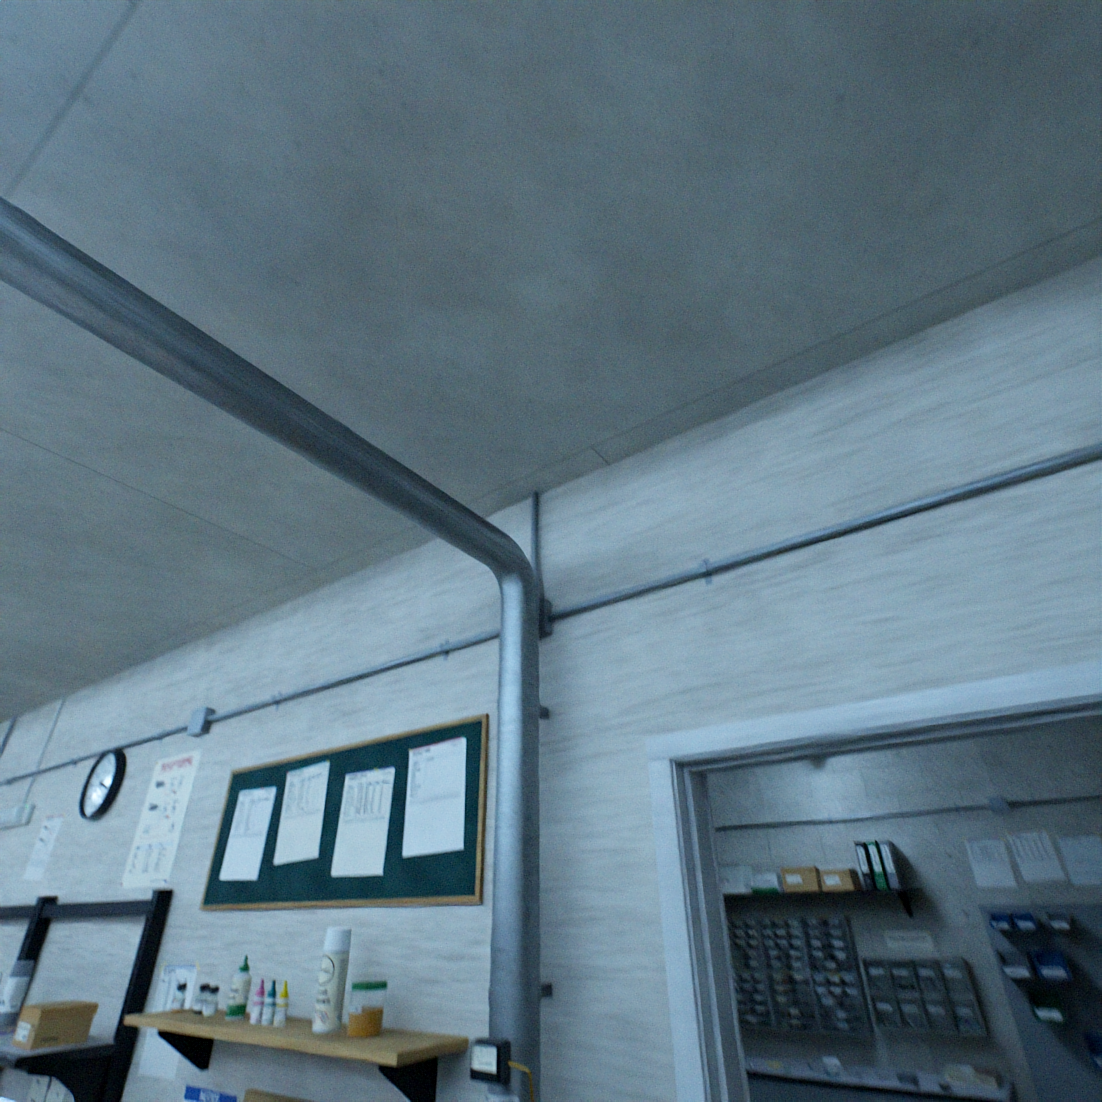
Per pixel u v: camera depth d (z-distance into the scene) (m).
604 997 1.244
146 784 2.668
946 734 1.128
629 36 0.937
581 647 1.625
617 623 1.590
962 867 4.221
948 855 4.290
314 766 2.042
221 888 2.068
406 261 1.254
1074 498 1.122
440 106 1.014
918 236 1.223
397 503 1.375
